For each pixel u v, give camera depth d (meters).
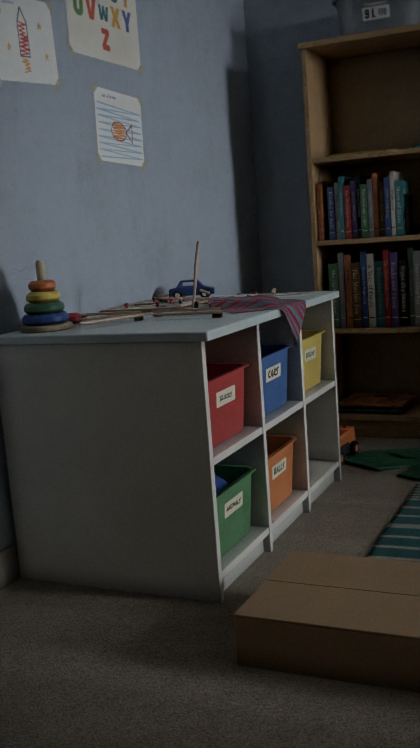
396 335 3.472
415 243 3.373
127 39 2.657
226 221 3.358
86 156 2.451
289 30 3.453
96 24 2.493
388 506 2.487
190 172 3.066
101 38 2.519
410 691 1.491
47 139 2.279
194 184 3.097
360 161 3.270
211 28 3.227
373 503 2.524
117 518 1.992
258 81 3.547
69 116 2.372
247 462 2.183
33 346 2.005
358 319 3.253
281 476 2.356
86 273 2.454
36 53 2.230
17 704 1.544
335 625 1.536
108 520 2.004
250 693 1.526
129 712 1.492
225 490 1.978
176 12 2.962
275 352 2.267
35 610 1.948
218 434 1.981
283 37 3.469
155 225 2.829
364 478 2.781
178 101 2.979
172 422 1.883
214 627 1.799
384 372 3.520
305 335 2.709
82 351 1.950
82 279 2.436
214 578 1.910
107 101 2.552
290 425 2.463
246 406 2.156
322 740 1.366
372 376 3.545
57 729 1.454
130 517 1.976
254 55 3.533
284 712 1.456
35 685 1.608
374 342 3.515
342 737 1.370
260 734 1.397
